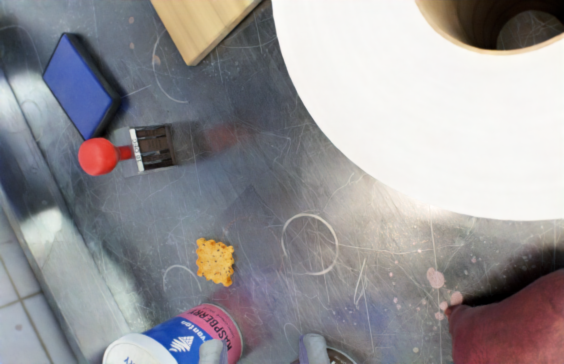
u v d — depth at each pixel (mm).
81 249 558
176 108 454
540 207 103
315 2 121
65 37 497
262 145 412
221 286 468
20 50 565
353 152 123
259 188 422
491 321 285
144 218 506
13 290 503
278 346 446
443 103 110
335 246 394
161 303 519
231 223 447
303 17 123
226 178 439
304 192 399
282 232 419
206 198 456
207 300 482
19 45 564
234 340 455
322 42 122
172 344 399
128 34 467
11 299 496
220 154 437
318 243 402
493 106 104
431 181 114
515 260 323
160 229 497
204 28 402
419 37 110
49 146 569
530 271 320
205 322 442
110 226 538
